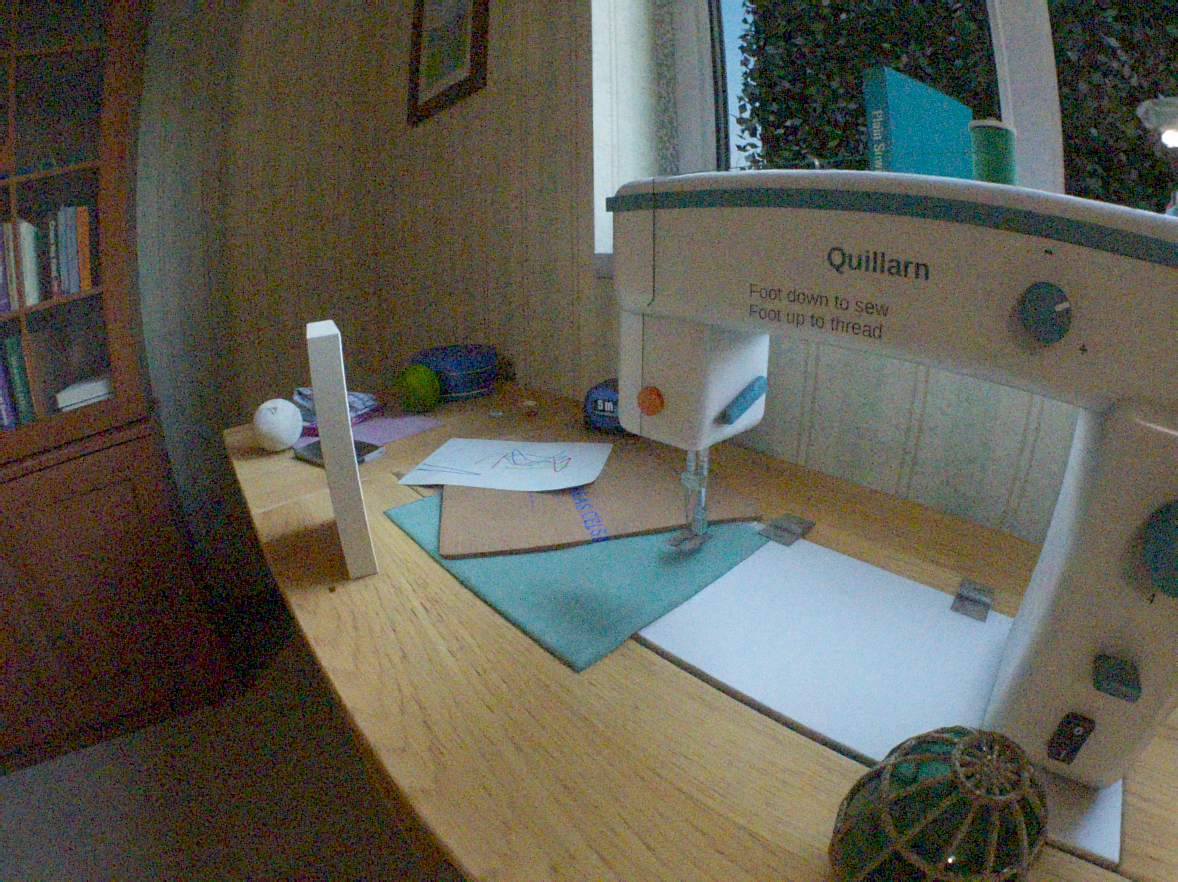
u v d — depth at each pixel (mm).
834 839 137
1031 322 142
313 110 1123
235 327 1181
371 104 1234
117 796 658
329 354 324
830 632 311
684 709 265
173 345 1062
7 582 583
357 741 569
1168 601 113
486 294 1004
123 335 761
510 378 1010
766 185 230
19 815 491
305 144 1149
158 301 998
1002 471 418
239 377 1226
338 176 1253
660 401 327
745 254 249
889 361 492
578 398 878
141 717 868
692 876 166
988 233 157
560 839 188
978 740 124
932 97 412
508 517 470
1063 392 151
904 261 190
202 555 1236
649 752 237
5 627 577
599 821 197
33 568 633
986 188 154
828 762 216
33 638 631
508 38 767
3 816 468
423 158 1075
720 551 412
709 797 207
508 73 794
